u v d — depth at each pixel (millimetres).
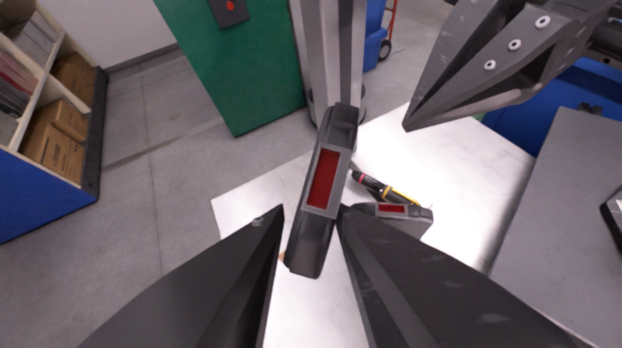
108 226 1408
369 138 470
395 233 66
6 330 1134
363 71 1936
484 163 401
